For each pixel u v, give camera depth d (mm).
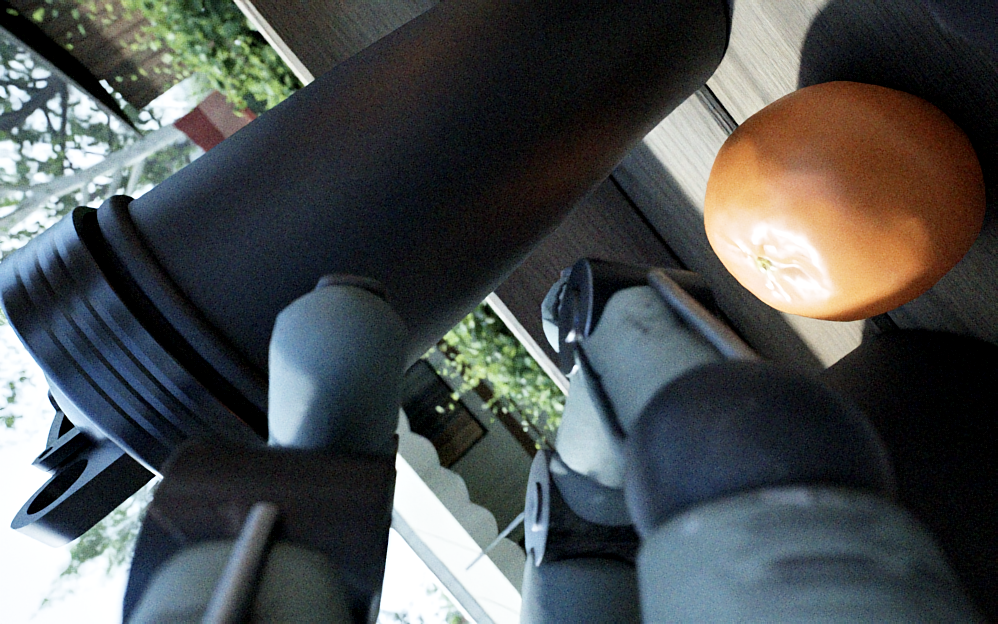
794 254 149
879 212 135
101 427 126
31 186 11289
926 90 149
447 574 5149
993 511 158
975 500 160
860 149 135
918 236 136
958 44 138
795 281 155
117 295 127
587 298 72
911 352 197
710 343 55
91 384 125
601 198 303
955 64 141
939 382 183
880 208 135
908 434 174
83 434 148
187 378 128
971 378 181
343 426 69
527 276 294
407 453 3413
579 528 78
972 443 168
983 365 183
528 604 82
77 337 125
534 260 295
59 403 144
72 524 135
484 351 2467
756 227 151
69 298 128
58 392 140
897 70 152
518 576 3481
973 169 137
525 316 293
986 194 156
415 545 5116
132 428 127
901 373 191
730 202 155
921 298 197
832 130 138
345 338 66
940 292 189
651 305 67
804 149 140
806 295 156
